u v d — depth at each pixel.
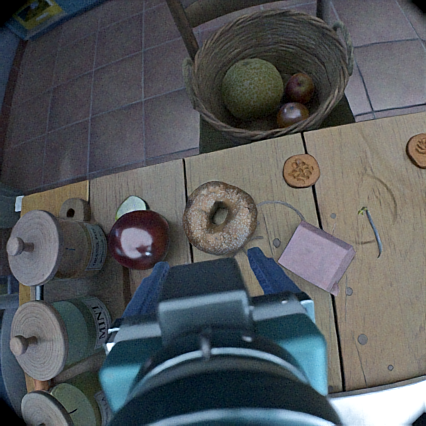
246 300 0.080
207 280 0.091
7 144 1.592
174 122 1.244
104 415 0.244
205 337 0.065
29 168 1.476
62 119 1.470
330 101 0.431
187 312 0.079
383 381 0.225
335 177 0.274
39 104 1.568
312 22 0.472
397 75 0.997
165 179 0.330
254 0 0.552
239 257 0.287
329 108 0.429
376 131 0.271
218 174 0.311
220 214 0.302
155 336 0.097
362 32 1.073
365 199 0.262
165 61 1.334
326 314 0.253
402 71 0.994
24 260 0.241
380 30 1.051
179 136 1.222
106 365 0.081
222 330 0.075
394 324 0.233
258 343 0.072
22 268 0.240
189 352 0.067
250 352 0.067
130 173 0.346
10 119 1.638
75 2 1.502
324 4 0.526
